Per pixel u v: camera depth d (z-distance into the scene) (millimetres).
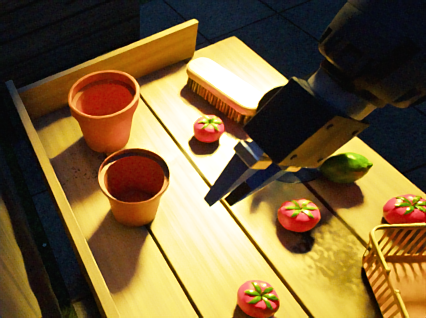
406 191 649
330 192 677
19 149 2109
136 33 1823
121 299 657
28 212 1867
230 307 611
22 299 514
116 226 736
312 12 2182
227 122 811
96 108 855
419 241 602
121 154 700
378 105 321
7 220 732
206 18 2361
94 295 610
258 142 370
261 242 656
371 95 314
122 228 730
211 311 614
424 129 1638
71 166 841
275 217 675
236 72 884
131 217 686
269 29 2184
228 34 2238
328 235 638
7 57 1723
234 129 798
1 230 568
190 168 770
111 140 795
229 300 617
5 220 709
